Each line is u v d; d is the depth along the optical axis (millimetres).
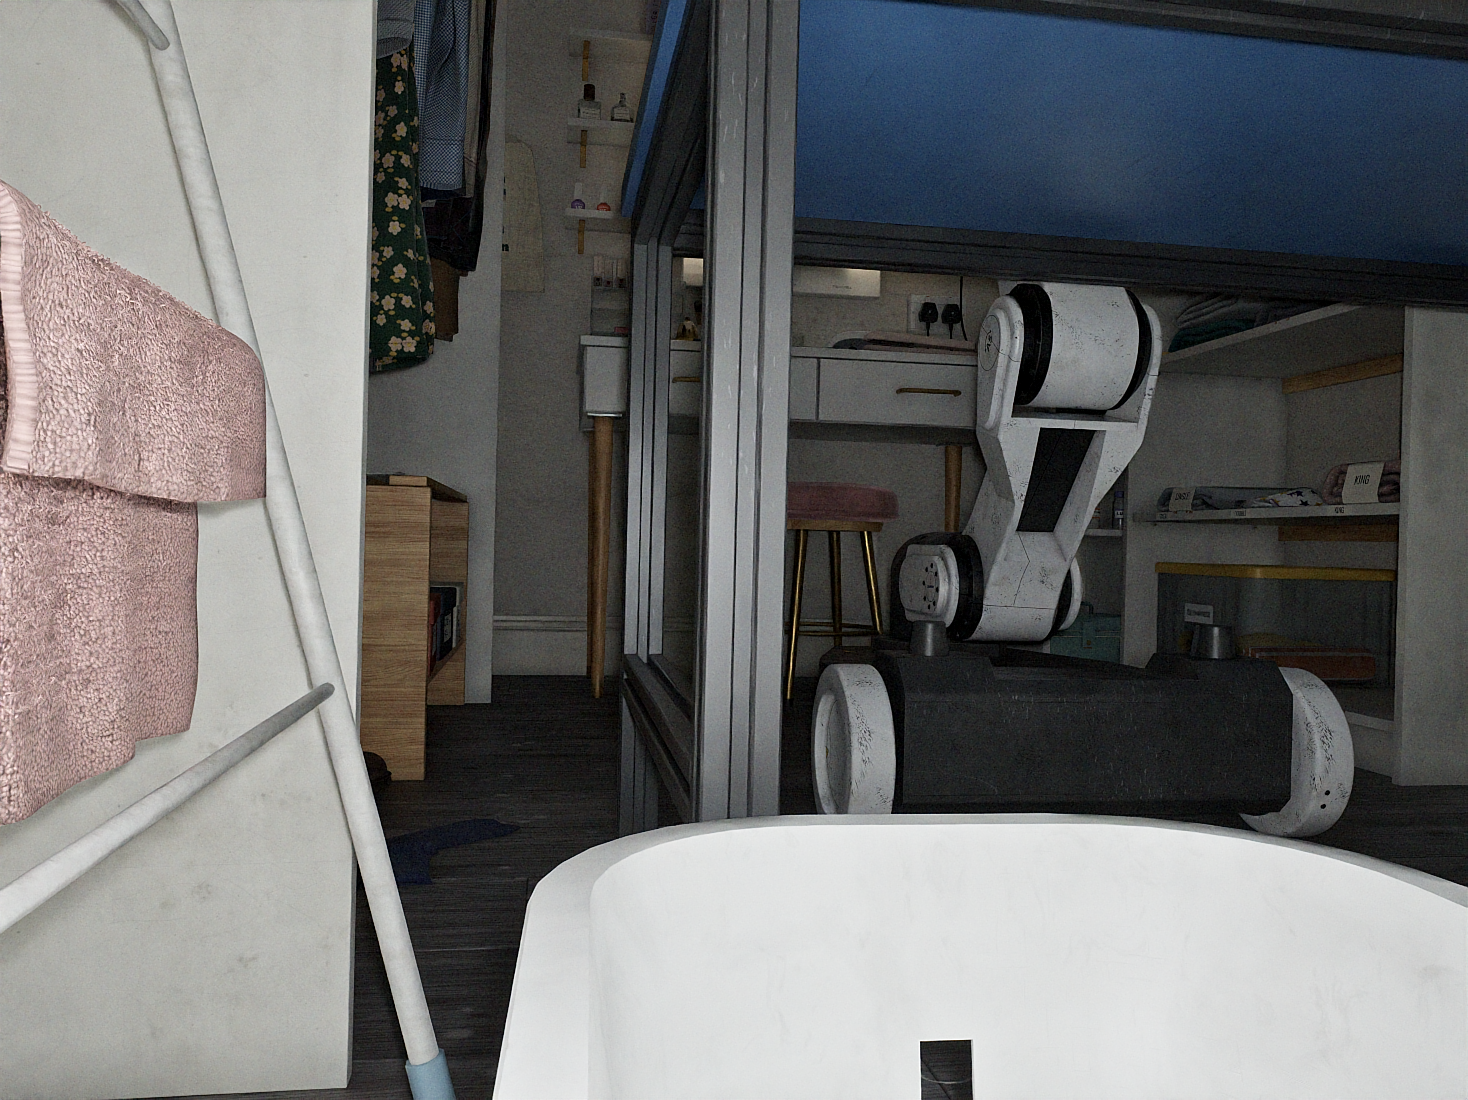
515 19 2729
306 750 678
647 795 1146
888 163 999
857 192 1083
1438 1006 347
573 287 2757
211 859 670
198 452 454
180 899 668
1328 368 2389
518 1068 225
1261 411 2537
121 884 662
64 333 322
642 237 1112
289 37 673
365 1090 682
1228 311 2264
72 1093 659
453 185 1670
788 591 2849
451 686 2228
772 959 410
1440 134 898
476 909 1016
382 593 1530
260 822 674
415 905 1023
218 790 670
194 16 665
